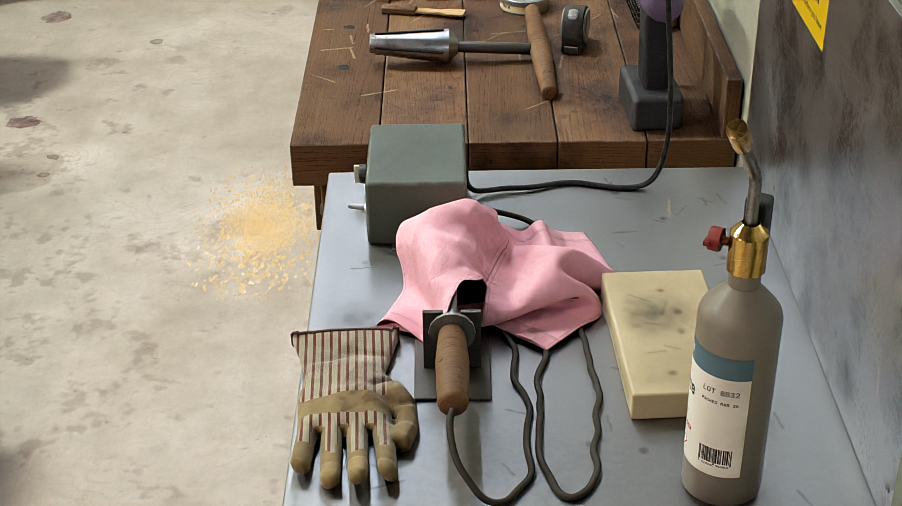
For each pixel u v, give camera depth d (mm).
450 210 1569
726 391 1213
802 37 1528
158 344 3019
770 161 1691
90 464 2679
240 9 4674
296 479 1328
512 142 1925
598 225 1728
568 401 1426
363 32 2262
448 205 1576
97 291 3202
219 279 3239
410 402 1397
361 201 1786
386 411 1388
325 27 2283
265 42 4431
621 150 1932
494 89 2070
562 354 1496
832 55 1409
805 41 1515
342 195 1801
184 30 4525
